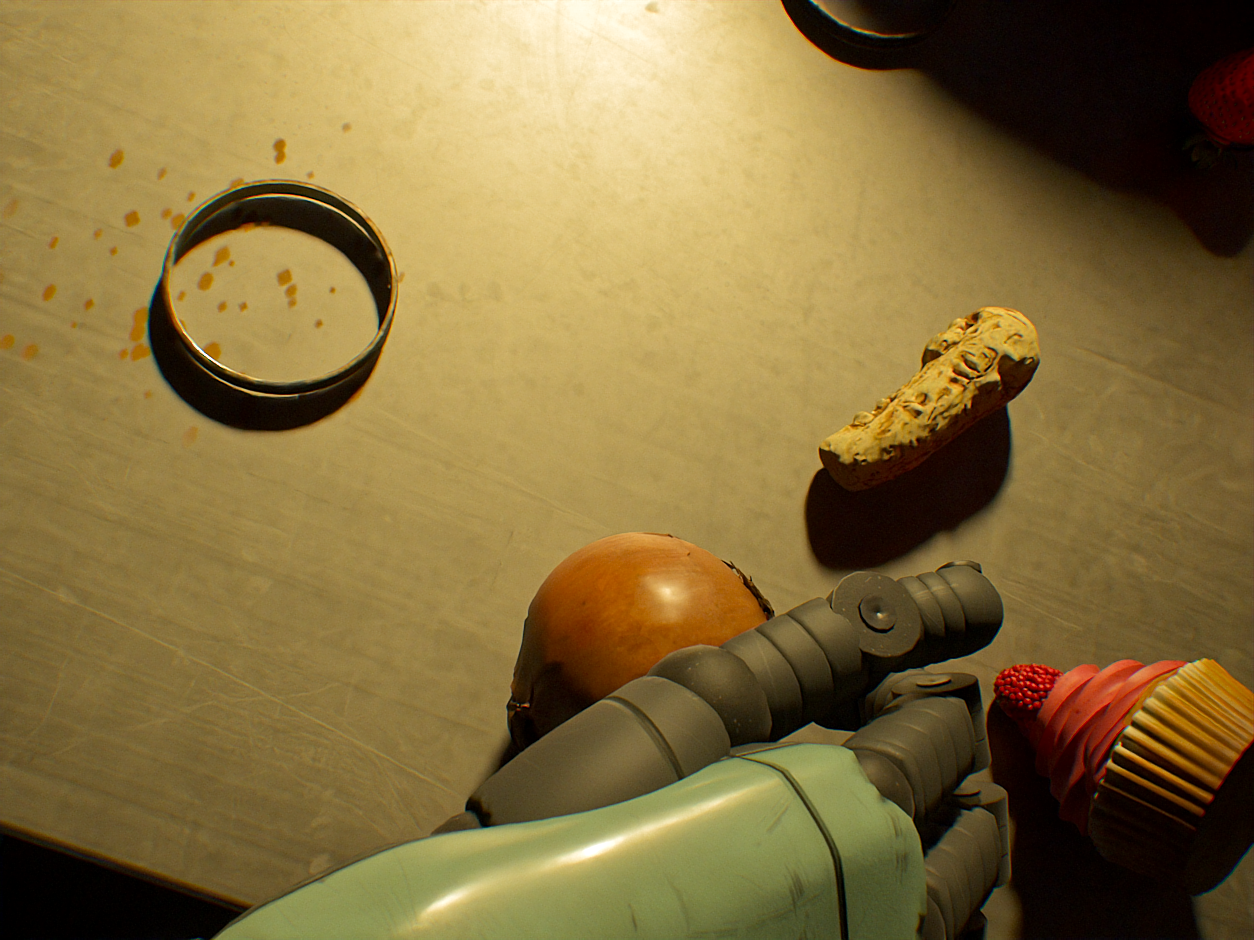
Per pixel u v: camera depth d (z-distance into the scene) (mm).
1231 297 511
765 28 500
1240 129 501
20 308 413
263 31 457
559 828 194
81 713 384
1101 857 437
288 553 409
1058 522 468
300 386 416
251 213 437
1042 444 475
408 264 444
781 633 235
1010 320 452
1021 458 472
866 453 436
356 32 464
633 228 465
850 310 474
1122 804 387
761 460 451
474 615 416
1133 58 534
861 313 475
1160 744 384
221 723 391
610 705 217
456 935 175
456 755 403
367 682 403
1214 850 392
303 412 422
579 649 353
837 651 236
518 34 477
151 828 379
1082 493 473
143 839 378
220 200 430
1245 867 446
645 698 218
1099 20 536
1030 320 489
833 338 470
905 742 228
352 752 397
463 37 472
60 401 408
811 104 495
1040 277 495
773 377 461
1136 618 464
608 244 462
